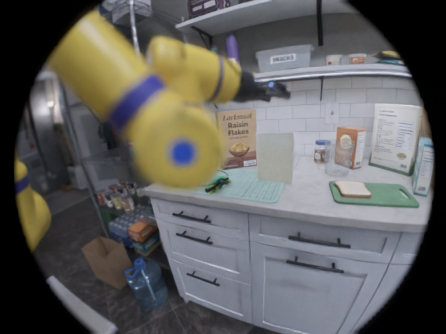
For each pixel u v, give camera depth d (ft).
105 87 0.565
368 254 1.726
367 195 1.811
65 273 4.654
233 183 2.611
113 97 0.583
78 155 4.330
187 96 1.026
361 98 2.781
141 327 3.322
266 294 2.607
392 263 1.636
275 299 2.570
